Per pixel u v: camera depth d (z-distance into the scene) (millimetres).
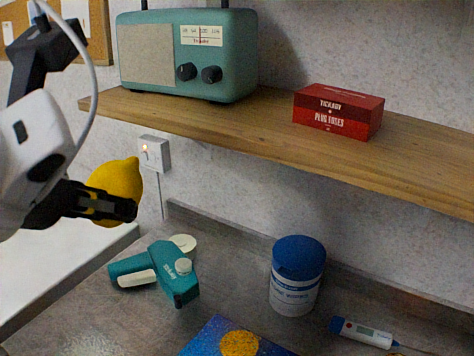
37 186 241
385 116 516
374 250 683
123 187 402
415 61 483
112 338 625
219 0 618
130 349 607
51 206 281
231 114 506
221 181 834
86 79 954
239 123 474
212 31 471
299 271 605
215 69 483
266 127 462
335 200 684
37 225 282
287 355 601
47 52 254
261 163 745
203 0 630
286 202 755
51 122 231
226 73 496
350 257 725
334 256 748
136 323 662
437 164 378
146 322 666
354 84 559
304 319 676
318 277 638
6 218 231
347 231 700
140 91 612
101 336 627
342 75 563
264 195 781
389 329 639
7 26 1084
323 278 762
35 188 241
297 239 675
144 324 661
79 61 908
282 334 646
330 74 575
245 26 485
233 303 716
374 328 645
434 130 475
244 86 533
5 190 215
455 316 606
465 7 395
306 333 646
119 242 946
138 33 534
